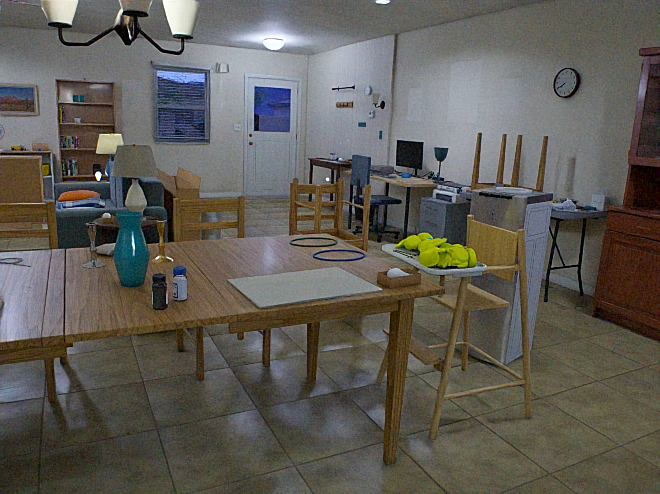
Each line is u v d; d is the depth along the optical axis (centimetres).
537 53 466.1
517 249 225.2
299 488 187.7
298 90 910.2
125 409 233.0
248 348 303.4
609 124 407.5
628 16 385.9
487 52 522.1
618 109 399.6
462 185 538.6
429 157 619.1
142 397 244.0
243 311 152.2
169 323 141.5
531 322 309.1
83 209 389.7
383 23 598.8
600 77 411.5
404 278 182.3
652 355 316.3
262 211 769.6
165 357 286.5
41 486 180.4
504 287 284.2
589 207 410.9
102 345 297.2
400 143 633.7
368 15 559.3
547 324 362.6
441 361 219.5
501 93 509.2
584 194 432.6
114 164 359.8
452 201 518.6
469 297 236.5
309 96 911.9
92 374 263.0
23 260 193.2
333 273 193.3
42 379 254.9
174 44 803.7
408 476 196.9
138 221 165.6
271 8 545.5
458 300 215.4
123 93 787.0
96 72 763.8
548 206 293.8
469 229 254.6
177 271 156.1
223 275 186.6
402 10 527.0
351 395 255.6
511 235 226.9
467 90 552.5
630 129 391.9
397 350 190.3
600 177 418.0
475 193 290.2
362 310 180.2
